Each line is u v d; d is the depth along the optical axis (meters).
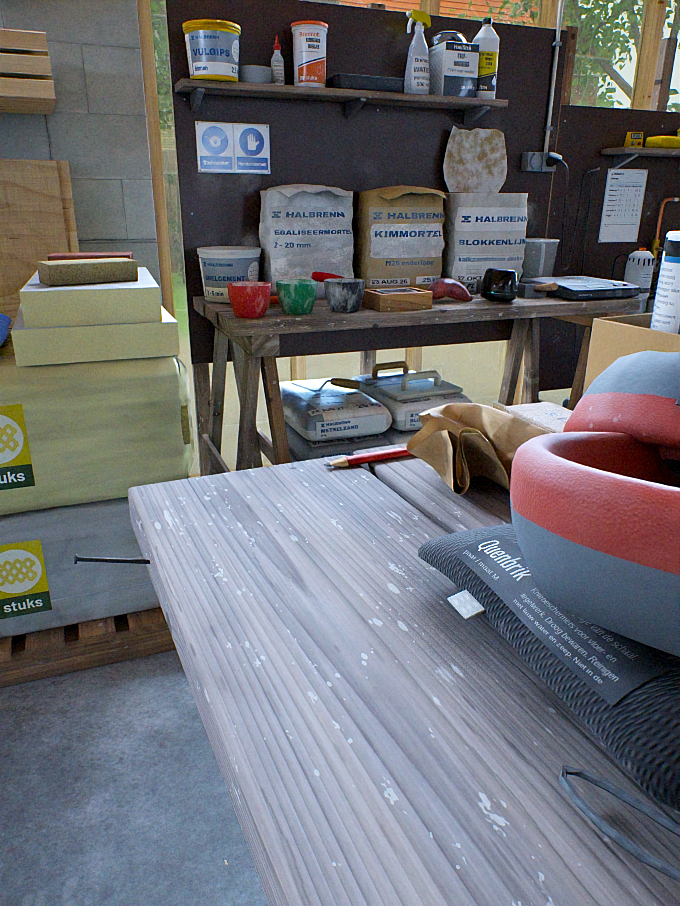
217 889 1.200
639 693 0.287
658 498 0.255
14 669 1.683
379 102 2.430
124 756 1.484
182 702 1.645
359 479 0.643
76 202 2.306
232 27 2.075
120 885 1.206
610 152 2.847
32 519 1.614
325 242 2.353
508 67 2.623
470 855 0.275
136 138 2.307
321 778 0.311
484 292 2.330
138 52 2.226
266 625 0.422
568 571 0.293
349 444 2.311
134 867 1.238
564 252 3.000
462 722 0.345
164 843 1.285
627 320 0.759
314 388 2.526
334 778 0.311
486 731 0.339
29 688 1.688
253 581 0.470
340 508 0.583
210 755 1.489
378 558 0.502
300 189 2.242
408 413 2.337
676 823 0.289
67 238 2.226
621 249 3.108
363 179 2.562
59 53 2.150
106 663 1.771
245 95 2.287
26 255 2.179
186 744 1.518
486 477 0.650
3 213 2.127
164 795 1.388
